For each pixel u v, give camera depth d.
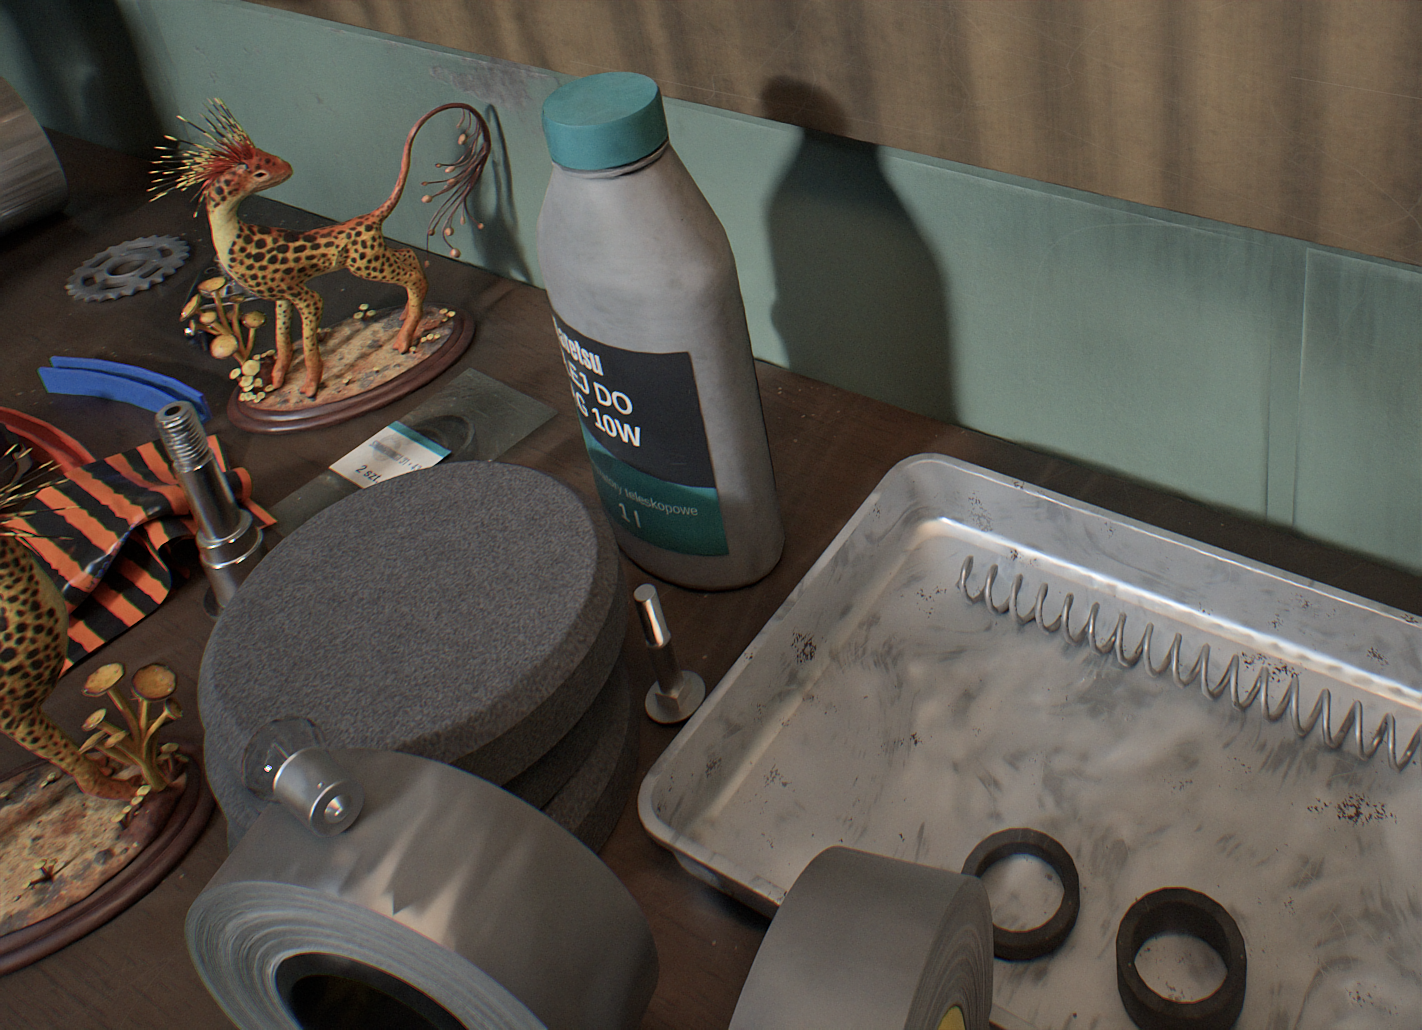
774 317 0.751
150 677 0.515
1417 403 0.565
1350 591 0.596
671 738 0.556
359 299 0.848
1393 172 0.504
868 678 0.573
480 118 0.785
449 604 0.503
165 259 0.898
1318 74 0.502
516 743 0.468
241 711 0.468
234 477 0.672
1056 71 0.560
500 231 0.846
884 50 0.601
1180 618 0.588
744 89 0.655
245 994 0.414
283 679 0.478
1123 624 0.565
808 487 0.676
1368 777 0.518
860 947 0.347
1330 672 0.559
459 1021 0.383
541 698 0.473
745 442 0.588
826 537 0.646
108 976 0.487
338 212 0.934
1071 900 0.474
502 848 0.387
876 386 0.734
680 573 0.617
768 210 0.714
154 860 0.520
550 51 0.715
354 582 0.516
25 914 0.498
